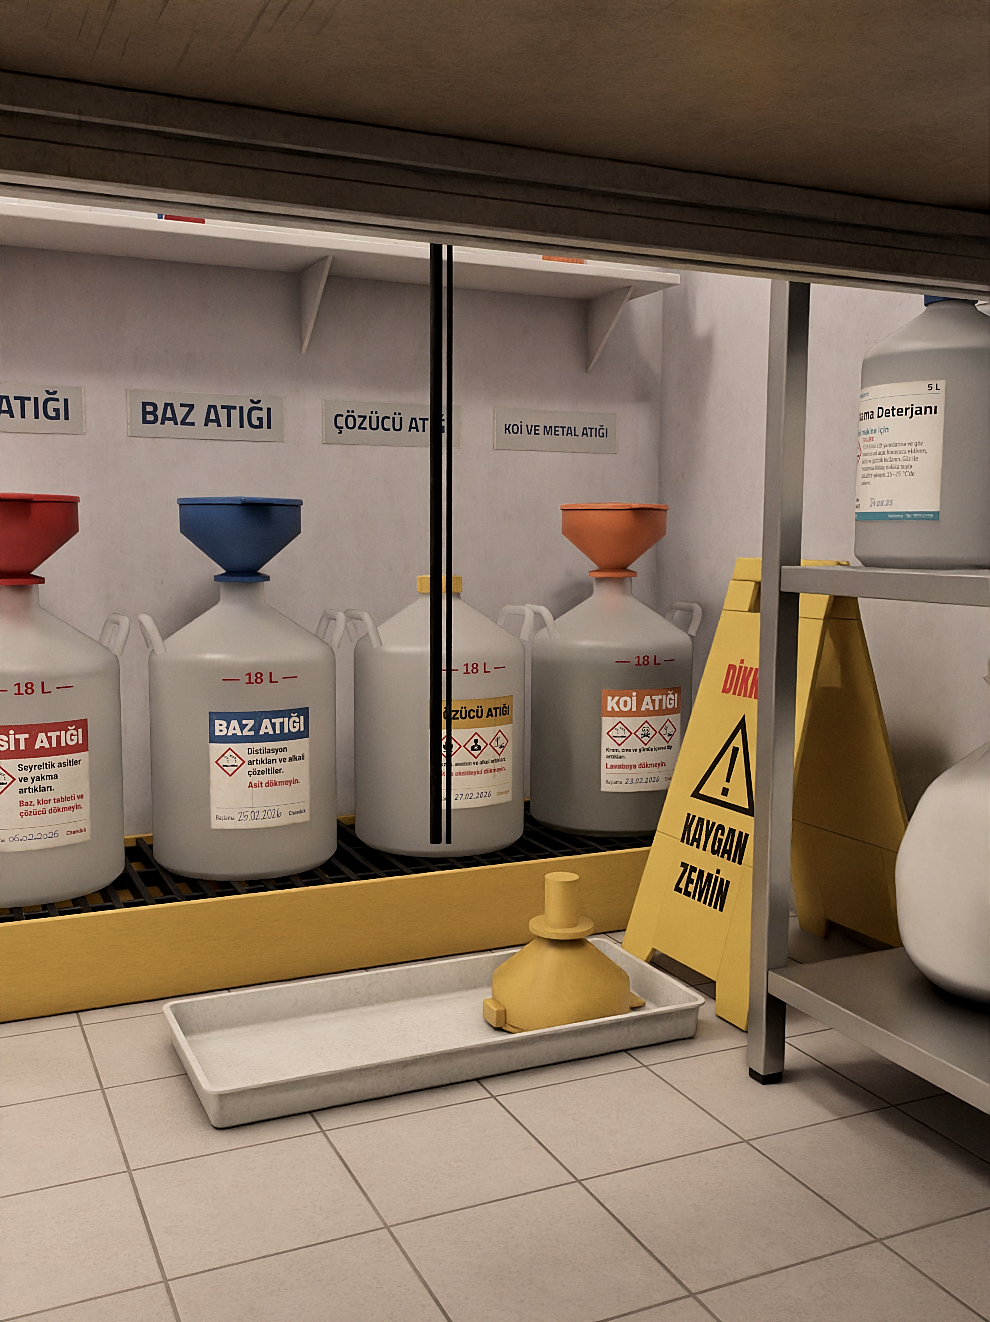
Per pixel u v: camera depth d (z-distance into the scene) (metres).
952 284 0.764
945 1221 1.167
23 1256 1.103
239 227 1.864
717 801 1.742
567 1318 1.020
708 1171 1.253
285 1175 1.241
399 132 0.604
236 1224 1.154
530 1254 1.109
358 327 2.147
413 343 2.191
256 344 2.078
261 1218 1.164
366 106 0.574
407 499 2.217
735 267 0.722
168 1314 1.023
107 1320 1.015
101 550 2.010
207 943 1.714
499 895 1.895
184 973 1.705
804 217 0.708
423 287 2.188
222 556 1.842
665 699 2.068
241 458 2.087
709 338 2.255
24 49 0.510
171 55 0.514
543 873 1.923
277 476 2.116
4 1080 1.450
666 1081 1.456
